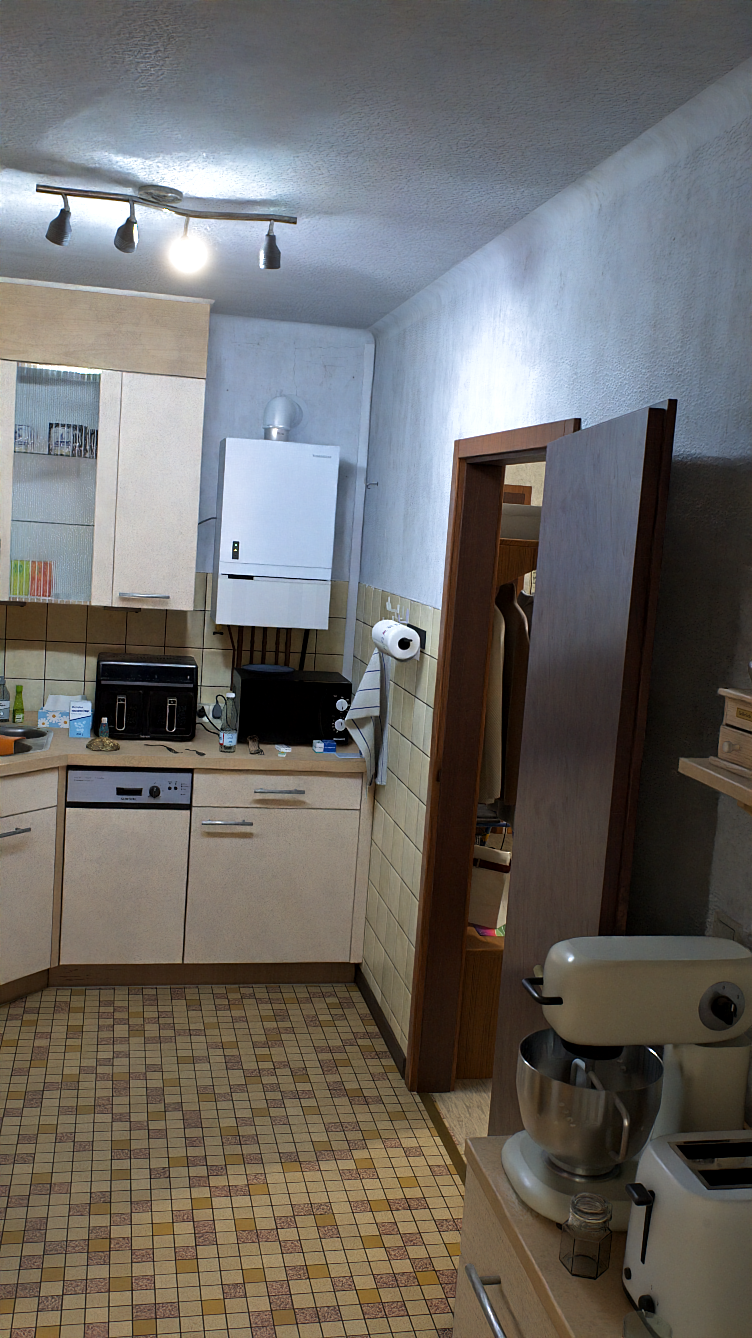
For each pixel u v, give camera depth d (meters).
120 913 4.404
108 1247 2.924
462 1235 1.807
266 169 2.708
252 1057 3.997
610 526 2.022
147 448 4.472
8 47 2.080
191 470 4.515
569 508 2.388
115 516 4.500
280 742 4.693
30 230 3.503
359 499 5.000
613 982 1.588
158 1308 2.715
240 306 4.548
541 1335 1.477
